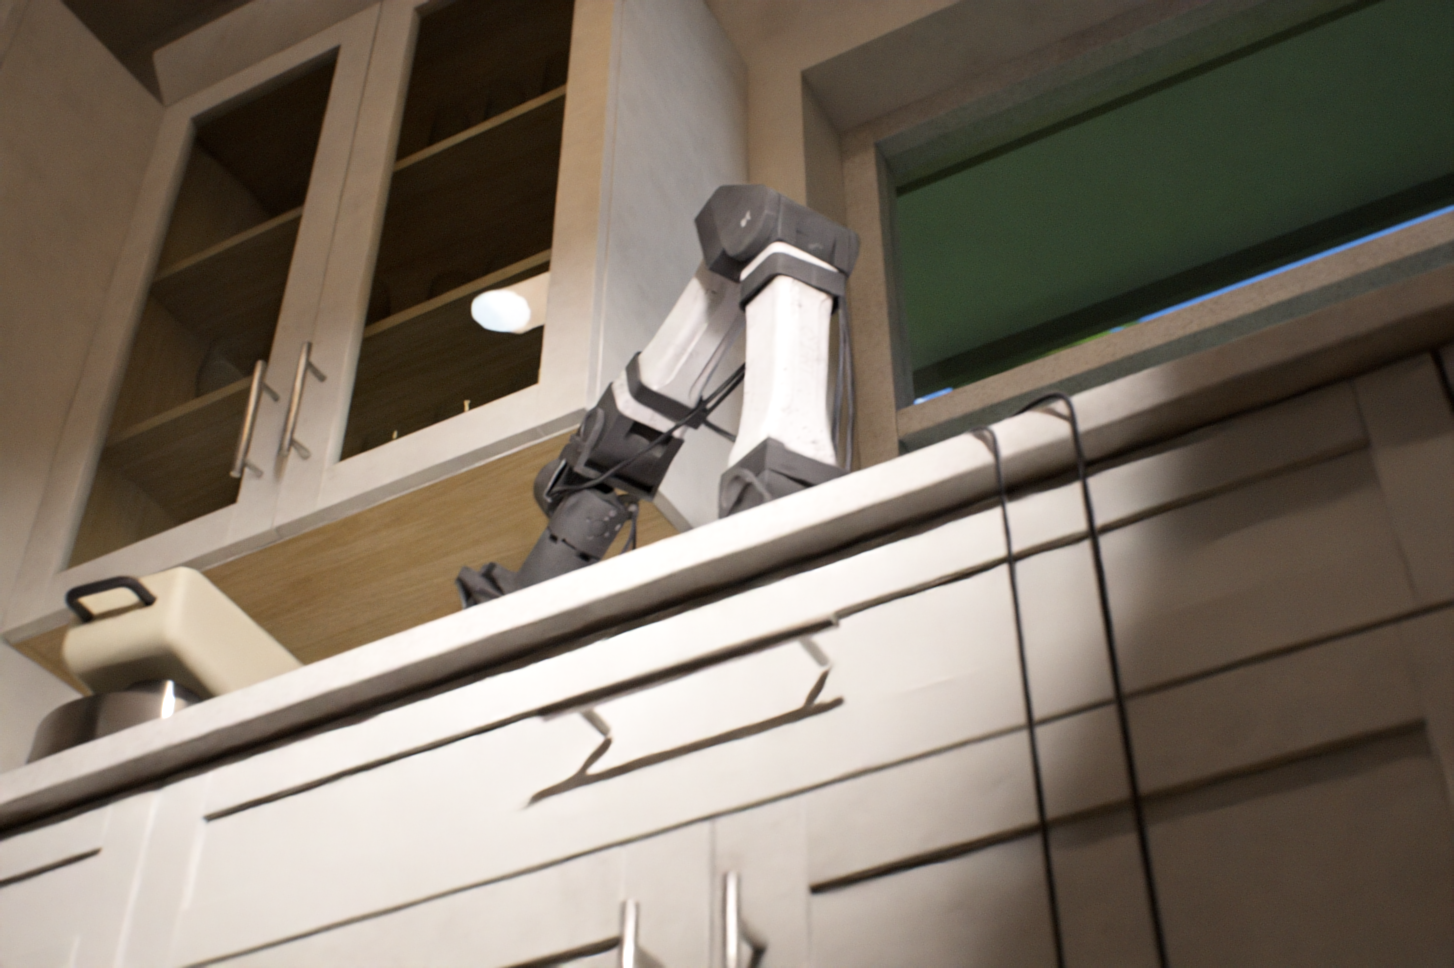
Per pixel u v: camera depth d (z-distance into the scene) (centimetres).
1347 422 102.8
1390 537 97.9
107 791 136.4
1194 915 90.7
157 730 133.7
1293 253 356.8
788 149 247.1
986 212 356.3
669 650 117.5
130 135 258.5
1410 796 89.0
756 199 149.9
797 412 138.1
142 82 348.8
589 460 163.1
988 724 102.4
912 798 101.9
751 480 132.3
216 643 176.7
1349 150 345.9
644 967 101.9
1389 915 86.1
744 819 106.6
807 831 104.0
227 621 179.4
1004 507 106.4
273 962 118.0
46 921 132.0
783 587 116.0
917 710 105.3
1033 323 378.3
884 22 253.8
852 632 111.9
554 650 122.5
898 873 100.2
